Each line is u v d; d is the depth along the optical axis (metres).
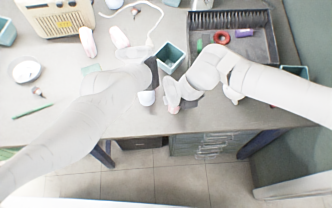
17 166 0.311
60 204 0.860
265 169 1.492
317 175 0.992
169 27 1.129
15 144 0.931
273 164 1.385
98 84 0.494
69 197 1.664
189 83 0.637
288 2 1.142
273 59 1.032
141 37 1.108
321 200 1.668
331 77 0.899
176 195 1.668
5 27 1.011
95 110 0.425
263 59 1.065
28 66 1.049
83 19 1.011
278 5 1.174
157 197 1.663
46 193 1.673
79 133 0.383
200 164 1.742
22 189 1.683
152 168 1.730
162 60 1.043
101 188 1.683
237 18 1.073
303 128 1.083
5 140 0.937
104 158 1.414
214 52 0.583
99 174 1.715
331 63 0.896
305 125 0.963
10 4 1.166
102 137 0.941
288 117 0.974
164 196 1.666
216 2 1.181
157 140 1.568
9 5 1.164
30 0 0.899
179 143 1.378
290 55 1.076
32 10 0.929
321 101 0.455
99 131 0.419
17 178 0.312
